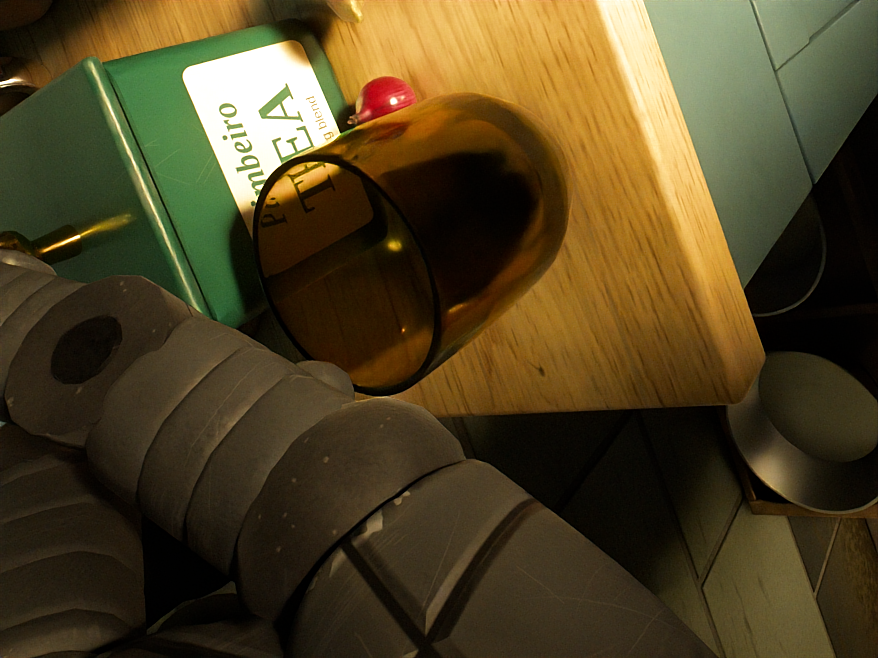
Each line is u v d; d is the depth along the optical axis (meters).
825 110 0.501
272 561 0.059
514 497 0.064
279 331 0.393
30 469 0.077
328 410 0.068
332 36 0.338
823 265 0.857
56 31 0.430
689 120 0.347
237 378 0.069
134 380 0.069
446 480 0.063
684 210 0.285
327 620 0.054
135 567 0.070
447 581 0.054
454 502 0.061
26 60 0.422
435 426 0.070
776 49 0.459
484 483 0.064
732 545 0.966
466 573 0.055
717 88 0.379
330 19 0.337
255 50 0.311
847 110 0.539
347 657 0.052
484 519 0.060
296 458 0.063
